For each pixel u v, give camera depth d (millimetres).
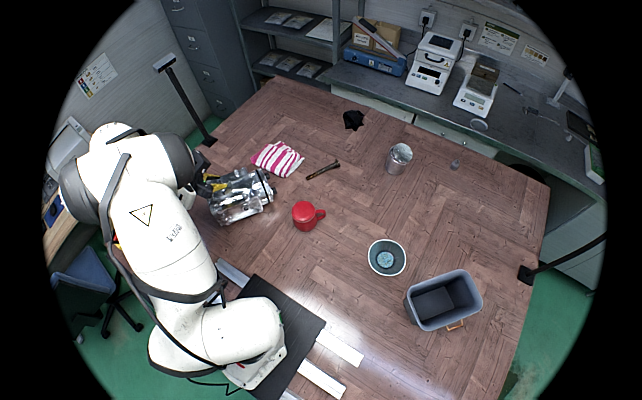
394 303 816
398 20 1494
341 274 868
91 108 1543
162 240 315
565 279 1651
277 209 998
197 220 988
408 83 1325
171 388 1435
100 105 1597
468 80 1272
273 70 2014
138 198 300
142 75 1780
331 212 983
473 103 1211
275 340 426
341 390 670
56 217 1224
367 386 704
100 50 1377
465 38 1313
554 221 1401
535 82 1296
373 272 867
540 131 1166
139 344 1563
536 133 1160
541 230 910
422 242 911
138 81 1776
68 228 1190
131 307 1685
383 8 1478
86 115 1531
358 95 1425
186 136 2461
